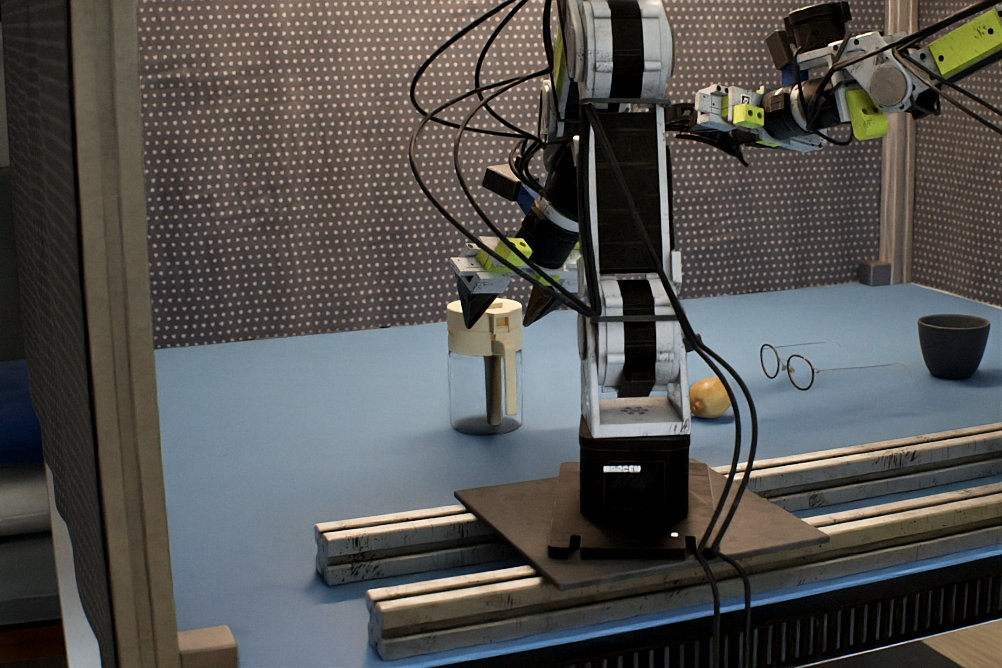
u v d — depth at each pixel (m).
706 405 1.603
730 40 2.242
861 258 2.415
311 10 1.983
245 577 1.172
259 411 1.666
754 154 2.299
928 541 1.195
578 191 1.136
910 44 1.497
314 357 1.926
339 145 2.032
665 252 1.170
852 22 2.327
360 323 2.093
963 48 1.466
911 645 2.423
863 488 1.346
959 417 1.616
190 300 1.985
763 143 1.692
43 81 0.996
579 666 1.032
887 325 2.091
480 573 1.077
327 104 2.015
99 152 0.867
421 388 1.766
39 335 1.401
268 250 2.021
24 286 1.624
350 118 2.031
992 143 2.190
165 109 1.928
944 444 1.379
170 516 1.315
